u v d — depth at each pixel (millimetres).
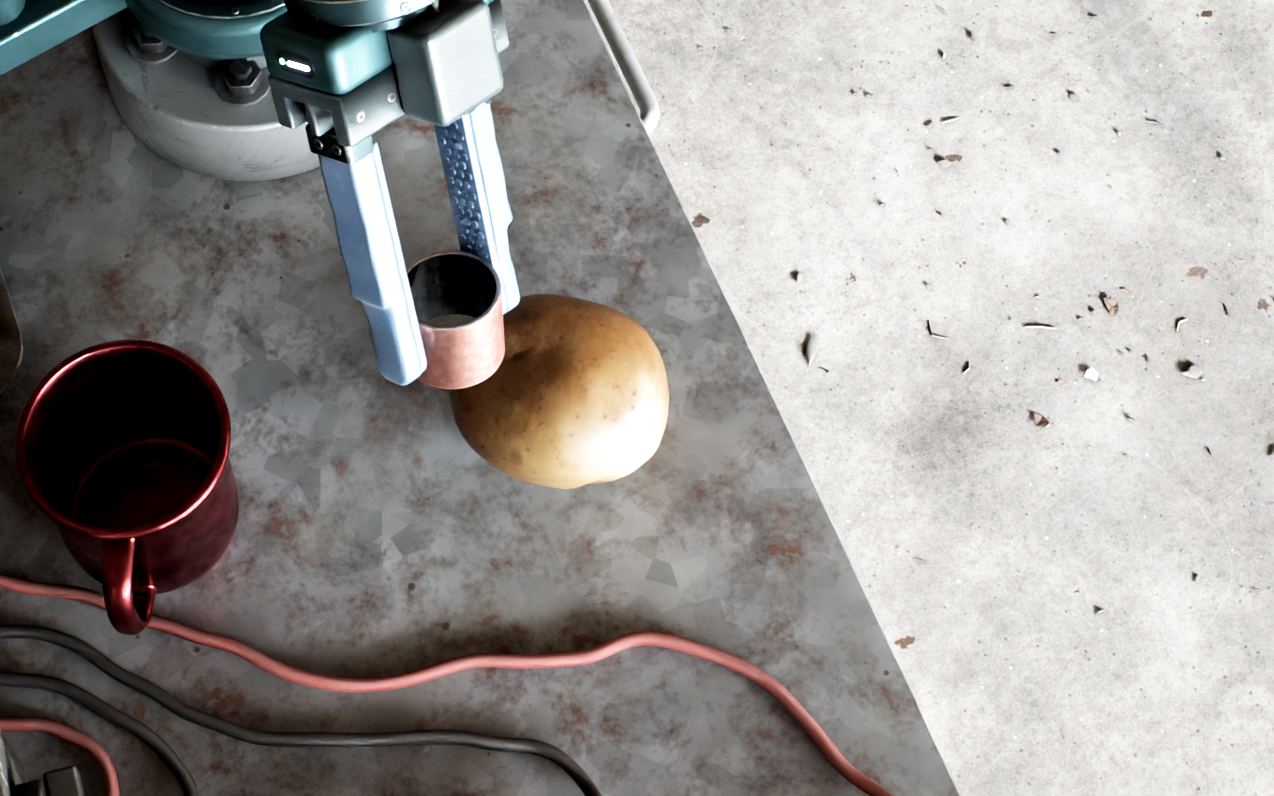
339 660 1164
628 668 1162
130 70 1241
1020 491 2183
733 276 2271
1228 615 2135
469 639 1168
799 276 2266
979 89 2351
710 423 1213
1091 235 2287
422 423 1213
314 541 1188
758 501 1196
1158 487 2184
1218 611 2136
